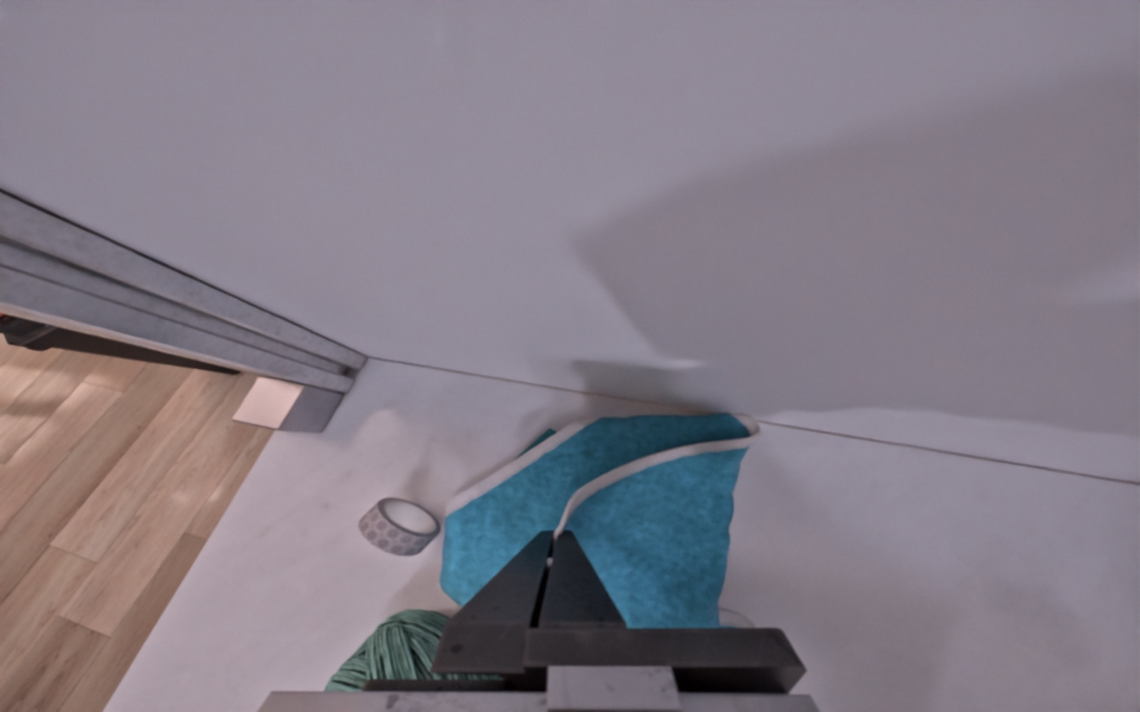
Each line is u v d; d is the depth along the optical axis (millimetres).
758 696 58
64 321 109
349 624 188
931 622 170
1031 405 105
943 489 191
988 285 57
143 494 1001
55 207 97
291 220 79
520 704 59
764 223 53
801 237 55
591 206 57
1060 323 64
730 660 60
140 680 185
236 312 156
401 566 197
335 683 140
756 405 174
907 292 63
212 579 202
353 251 89
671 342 110
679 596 173
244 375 1130
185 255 115
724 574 173
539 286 89
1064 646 163
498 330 132
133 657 844
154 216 90
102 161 70
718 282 71
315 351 204
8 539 980
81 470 1044
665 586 178
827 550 184
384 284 107
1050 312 61
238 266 116
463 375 240
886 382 109
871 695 161
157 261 126
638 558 186
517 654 66
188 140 59
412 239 77
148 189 77
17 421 1127
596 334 116
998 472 192
